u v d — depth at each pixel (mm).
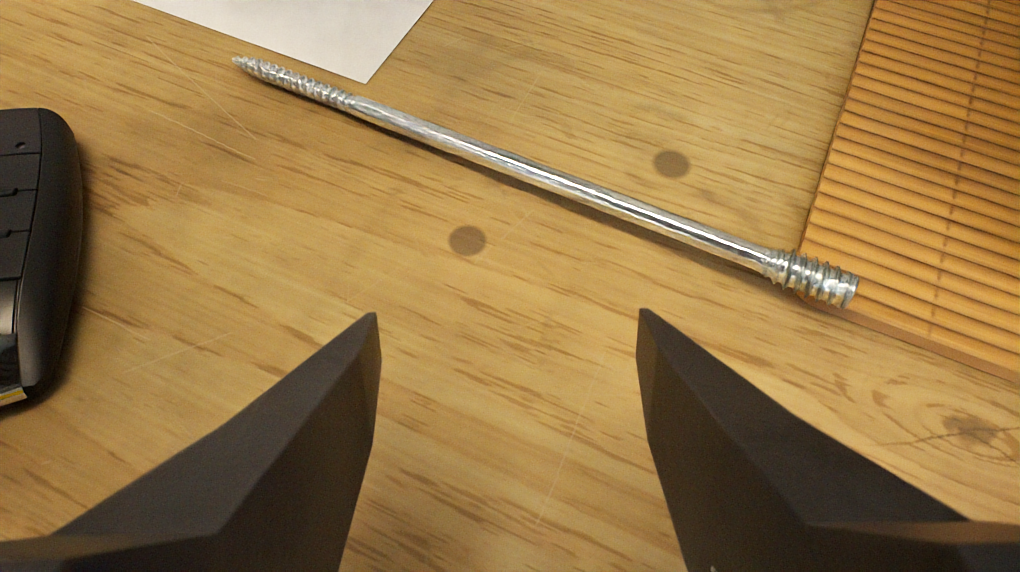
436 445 160
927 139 205
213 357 170
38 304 161
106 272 181
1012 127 208
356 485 112
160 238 187
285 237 188
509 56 225
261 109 211
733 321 178
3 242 166
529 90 218
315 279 182
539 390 167
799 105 217
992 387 170
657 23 235
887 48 224
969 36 228
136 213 191
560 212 194
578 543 150
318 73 220
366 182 198
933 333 172
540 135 208
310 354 171
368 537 150
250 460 83
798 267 171
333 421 101
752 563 84
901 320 174
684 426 102
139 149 202
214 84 216
